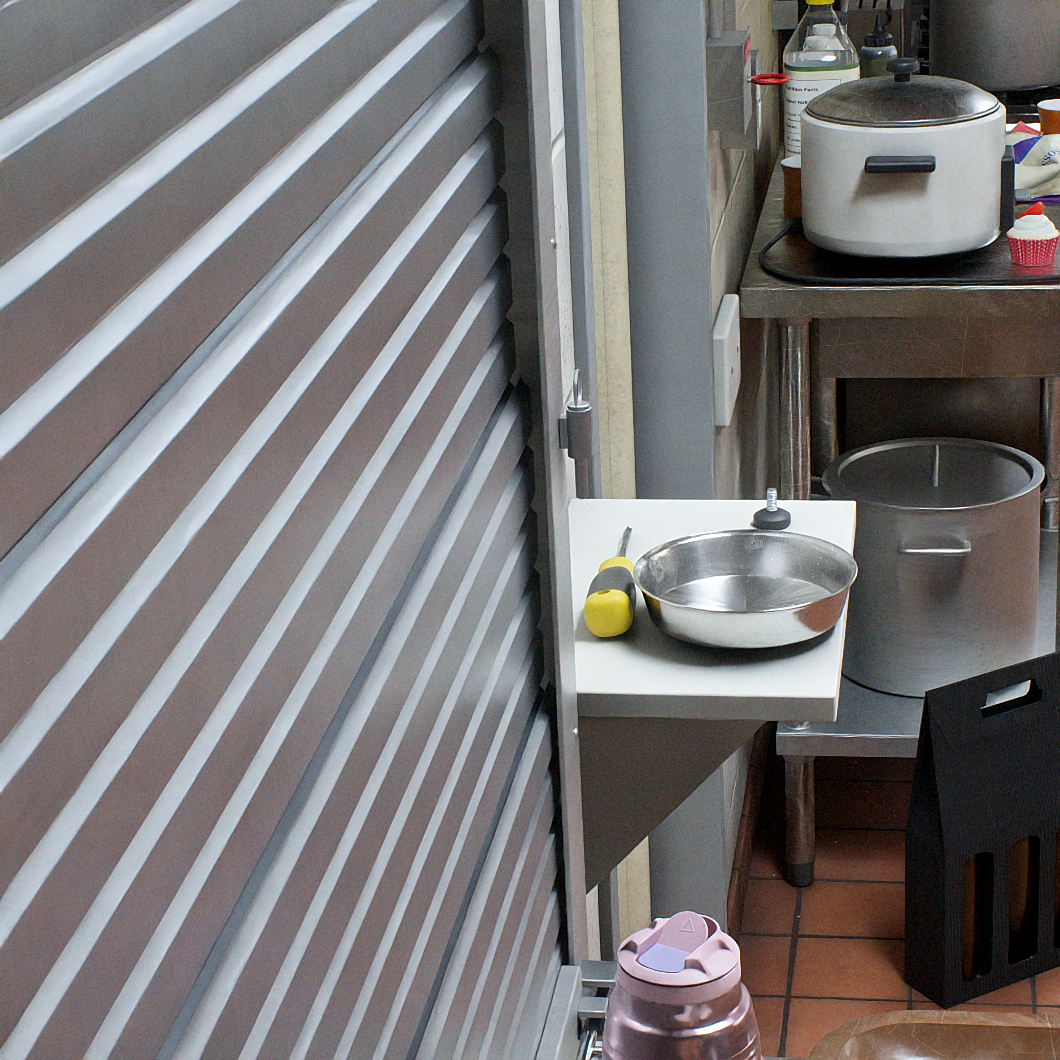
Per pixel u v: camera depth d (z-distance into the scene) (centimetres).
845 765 410.2
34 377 77.0
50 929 76.4
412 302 127.1
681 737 181.2
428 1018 128.8
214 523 93.1
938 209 338.4
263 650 100.8
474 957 136.3
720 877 331.3
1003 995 343.9
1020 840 340.3
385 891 118.3
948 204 338.6
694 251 303.0
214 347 96.9
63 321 79.5
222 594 95.4
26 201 76.2
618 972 120.3
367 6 120.7
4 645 72.5
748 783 383.5
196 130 94.5
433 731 130.8
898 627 369.4
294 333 104.3
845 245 343.3
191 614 90.4
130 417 86.1
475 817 140.8
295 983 102.0
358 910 114.1
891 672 372.3
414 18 131.0
